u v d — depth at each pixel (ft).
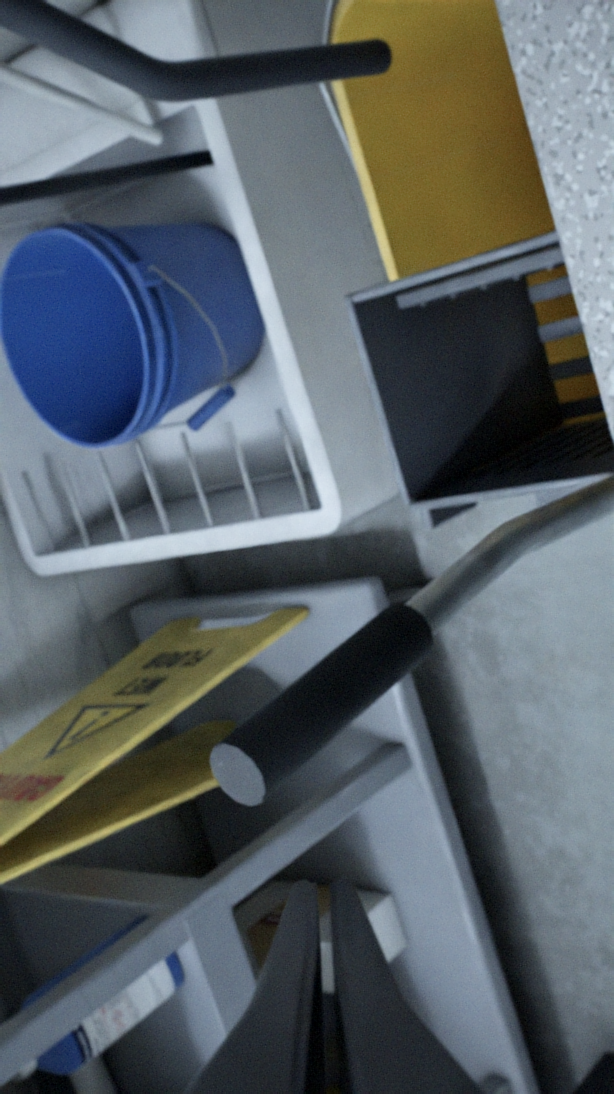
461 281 3.352
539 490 3.218
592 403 3.956
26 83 4.192
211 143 4.631
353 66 2.750
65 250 5.672
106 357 6.047
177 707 5.170
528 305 3.973
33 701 6.212
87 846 6.355
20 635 6.194
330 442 4.820
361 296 3.369
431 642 2.104
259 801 1.839
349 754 5.846
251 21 4.733
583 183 1.596
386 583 6.082
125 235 5.379
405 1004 0.472
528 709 5.805
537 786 5.924
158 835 6.666
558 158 1.605
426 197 4.021
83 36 2.241
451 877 5.707
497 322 3.850
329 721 1.916
